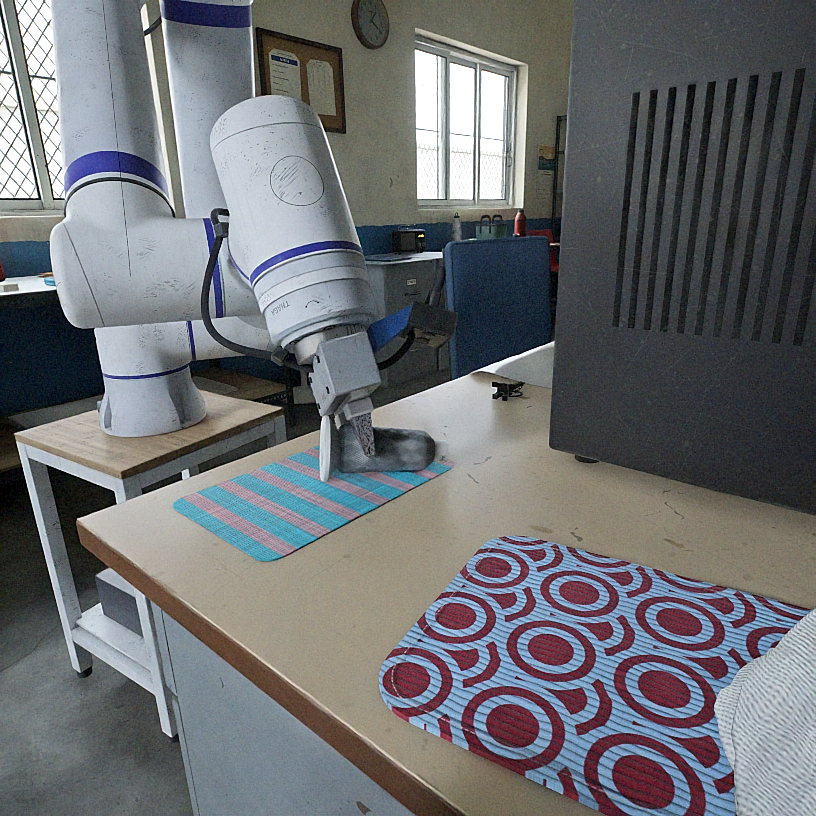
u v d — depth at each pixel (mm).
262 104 468
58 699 1259
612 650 293
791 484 402
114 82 608
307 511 442
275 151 464
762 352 393
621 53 403
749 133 367
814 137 347
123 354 1073
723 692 226
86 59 611
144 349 1078
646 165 410
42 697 1265
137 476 983
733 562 368
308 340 474
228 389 2743
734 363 406
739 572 358
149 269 536
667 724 250
